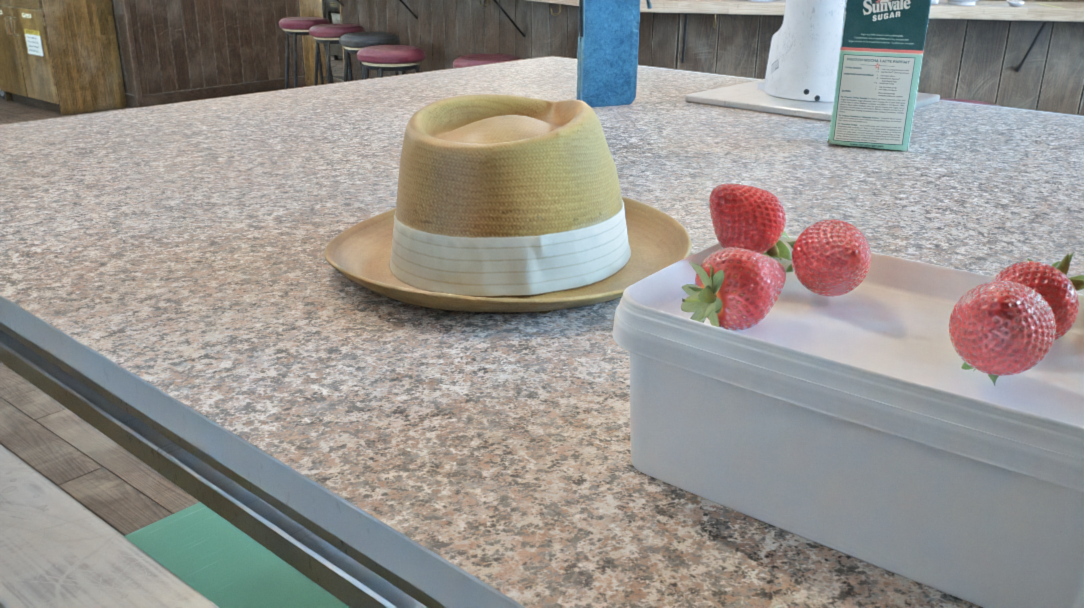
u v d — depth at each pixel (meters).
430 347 0.564
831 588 0.359
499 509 0.406
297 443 0.456
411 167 0.634
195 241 0.752
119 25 6.149
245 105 1.346
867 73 1.083
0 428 2.248
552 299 0.584
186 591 0.372
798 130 1.218
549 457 0.447
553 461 0.444
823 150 1.105
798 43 1.365
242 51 6.769
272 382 0.518
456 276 0.625
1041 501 0.322
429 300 0.592
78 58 6.048
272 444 0.455
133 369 0.531
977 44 3.470
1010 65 3.481
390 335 0.581
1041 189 0.942
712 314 0.404
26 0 5.886
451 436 0.465
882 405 0.340
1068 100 3.499
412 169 0.633
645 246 0.747
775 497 0.390
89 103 6.169
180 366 0.536
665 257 0.713
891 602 0.352
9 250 0.726
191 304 0.625
